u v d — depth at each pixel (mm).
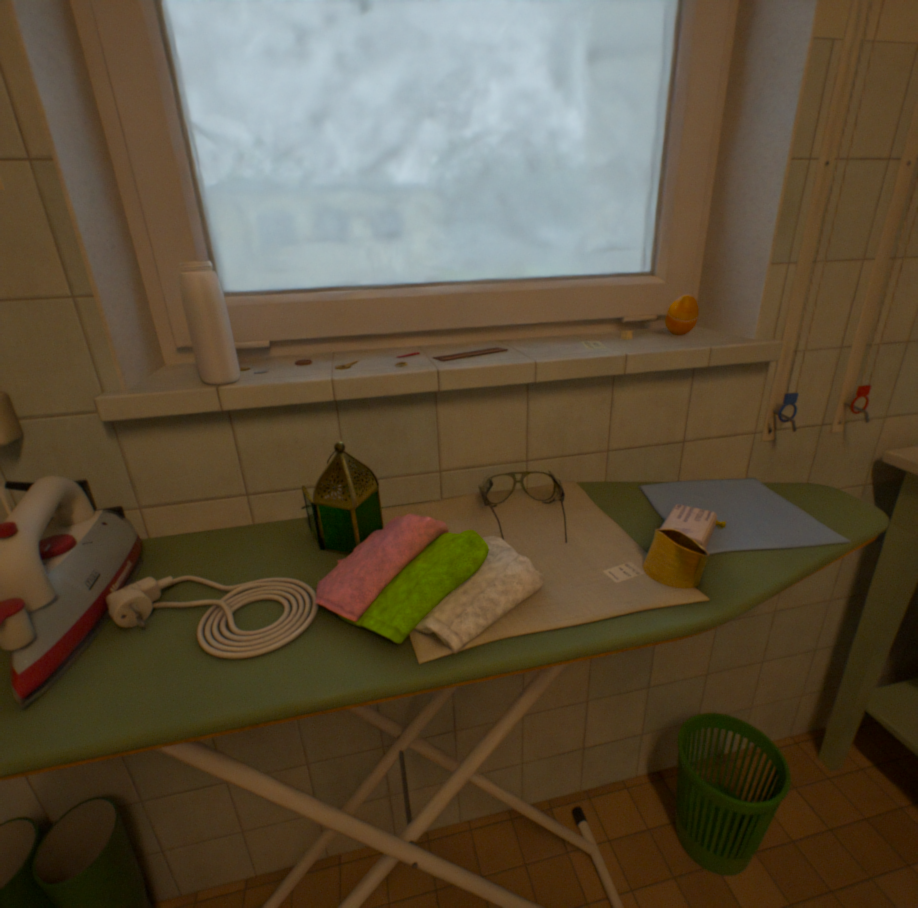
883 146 819
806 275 870
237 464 774
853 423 1023
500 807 1222
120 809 966
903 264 870
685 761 1051
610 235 947
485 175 861
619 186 918
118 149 735
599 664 1116
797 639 1240
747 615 1166
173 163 740
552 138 864
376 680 473
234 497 792
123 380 696
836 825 1181
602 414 885
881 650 1146
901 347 979
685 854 1134
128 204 762
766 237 847
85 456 720
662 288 984
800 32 746
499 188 874
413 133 846
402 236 903
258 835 1074
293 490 809
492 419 842
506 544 639
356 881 1104
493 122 837
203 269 664
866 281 906
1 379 662
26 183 595
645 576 602
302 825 1093
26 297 636
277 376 743
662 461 952
